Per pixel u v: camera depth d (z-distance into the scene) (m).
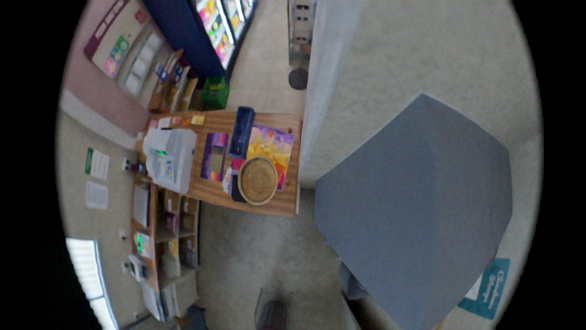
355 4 0.063
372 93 0.137
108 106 0.459
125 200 0.704
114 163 0.585
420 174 0.116
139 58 0.748
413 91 0.118
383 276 0.145
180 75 1.444
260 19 2.685
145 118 1.027
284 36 2.521
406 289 0.096
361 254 0.224
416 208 0.116
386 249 0.155
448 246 0.075
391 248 0.145
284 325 1.015
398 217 0.144
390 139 0.179
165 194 1.124
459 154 0.099
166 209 1.085
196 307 1.173
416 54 0.080
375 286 0.156
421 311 0.063
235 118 0.959
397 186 0.156
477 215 0.080
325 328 1.329
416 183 0.121
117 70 0.459
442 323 0.235
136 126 0.895
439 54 0.069
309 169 0.571
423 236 0.097
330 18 0.077
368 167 0.244
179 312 0.803
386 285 0.132
